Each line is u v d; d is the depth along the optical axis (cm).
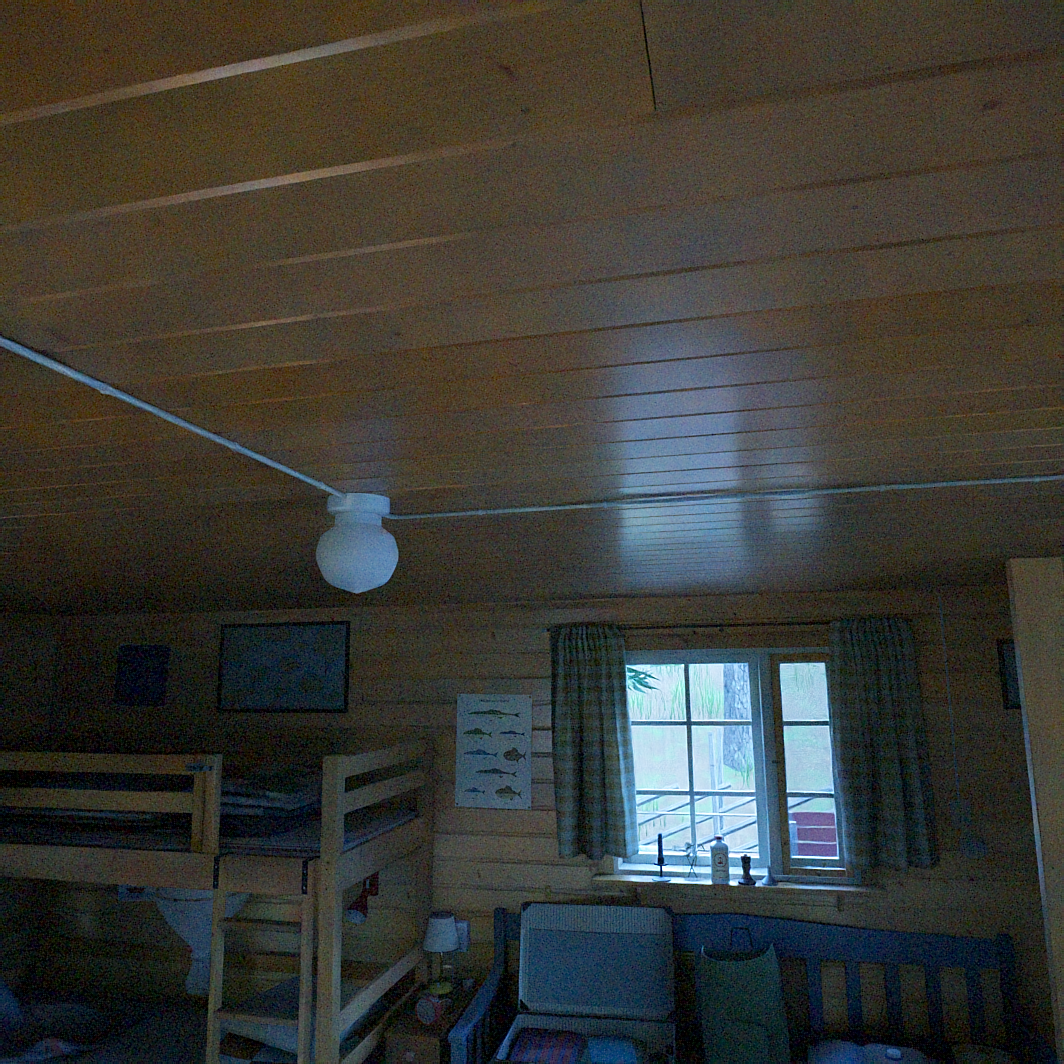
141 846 292.7
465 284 66.8
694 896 327.1
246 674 389.9
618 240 60.2
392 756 321.9
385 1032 290.4
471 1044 295.0
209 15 39.0
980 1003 294.7
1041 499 155.2
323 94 44.6
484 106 45.8
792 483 139.5
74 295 67.7
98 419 100.3
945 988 301.0
